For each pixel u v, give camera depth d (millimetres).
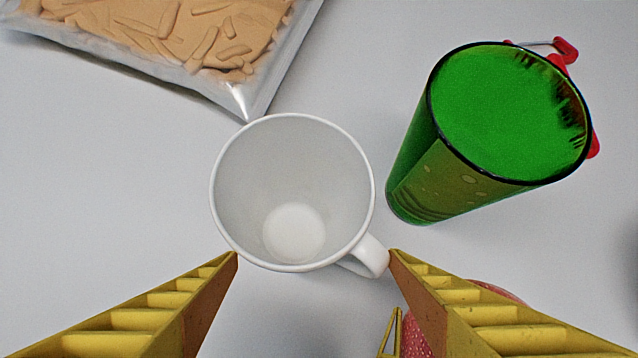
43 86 341
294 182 254
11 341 251
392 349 258
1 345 250
